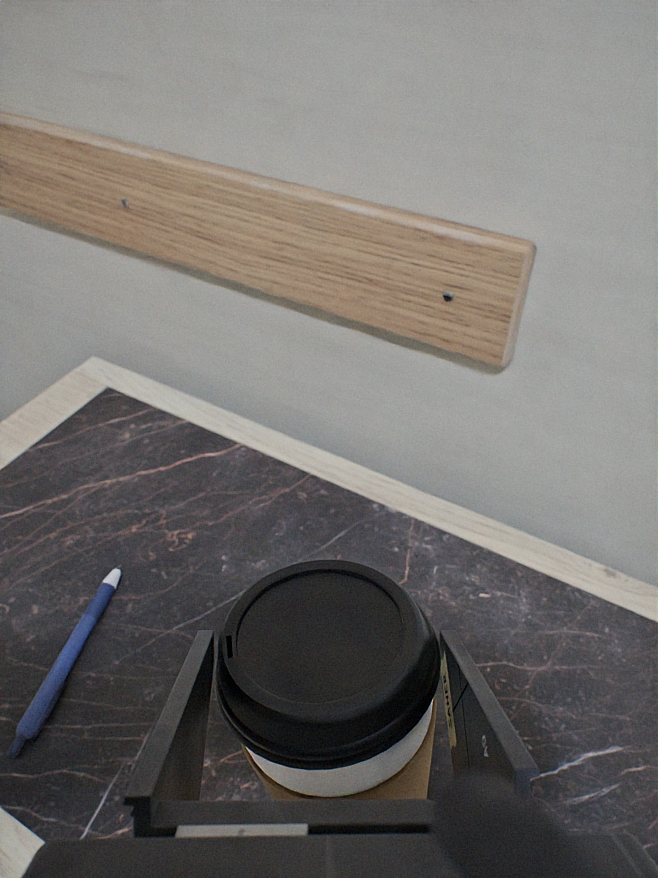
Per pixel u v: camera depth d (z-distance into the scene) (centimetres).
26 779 40.7
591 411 49.2
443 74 40.2
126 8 48.7
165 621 48.2
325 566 21.3
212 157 52.8
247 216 52.3
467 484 60.6
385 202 47.4
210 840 11.0
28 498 56.7
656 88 35.2
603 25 34.7
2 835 38.7
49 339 83.2
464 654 18.2
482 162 42.1
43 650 46.7
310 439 68.5
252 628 19.7
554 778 40.4
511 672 45.1
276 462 59.3
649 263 40.7
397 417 60.0
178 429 62.5
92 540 53.5
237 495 56.6
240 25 44.9
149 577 50.9
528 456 54.9
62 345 82.5
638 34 34.2
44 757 41.6
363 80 42.9
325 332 58.1
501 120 40.0
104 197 59.4
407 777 19.5
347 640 19.1
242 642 19.3
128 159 55.1
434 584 50.1
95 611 47.7
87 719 43.3
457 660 17.8
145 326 71.2
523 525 60.2
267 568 51.3
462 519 54.6
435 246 45.4
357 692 17.7
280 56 44.8
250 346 64.4
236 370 67.8
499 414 53.8
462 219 45.2
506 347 47.5
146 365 75.7
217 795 39.9
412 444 61.1
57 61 55.1
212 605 49.1
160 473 58.6
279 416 68.8
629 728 42.4
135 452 60.4
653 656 45.9
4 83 59.8
